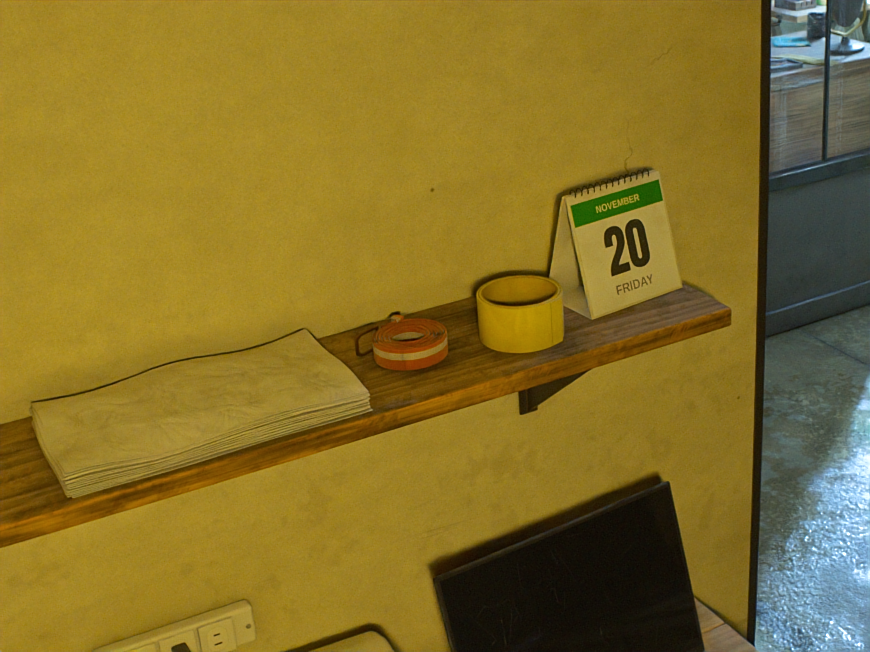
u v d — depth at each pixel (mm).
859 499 3483
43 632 1399
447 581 1439
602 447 1673
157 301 1334
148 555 1426
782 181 4220
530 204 1501
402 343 1341
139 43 1239
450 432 1556
